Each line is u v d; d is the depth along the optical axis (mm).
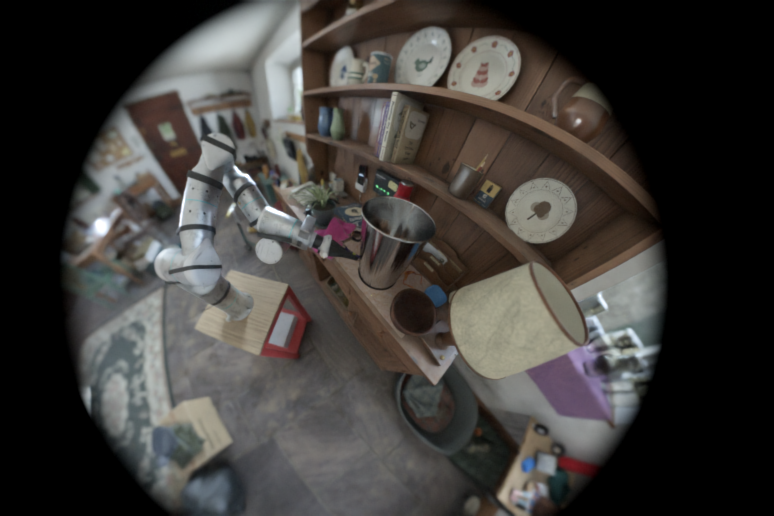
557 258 294
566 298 185
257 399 876
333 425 879
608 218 148
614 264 118
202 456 418
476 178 318
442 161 452
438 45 195
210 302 430
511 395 652
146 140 949
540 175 245
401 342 509
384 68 290
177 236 1583
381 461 760
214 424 636
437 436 846
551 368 387
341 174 981
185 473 320
